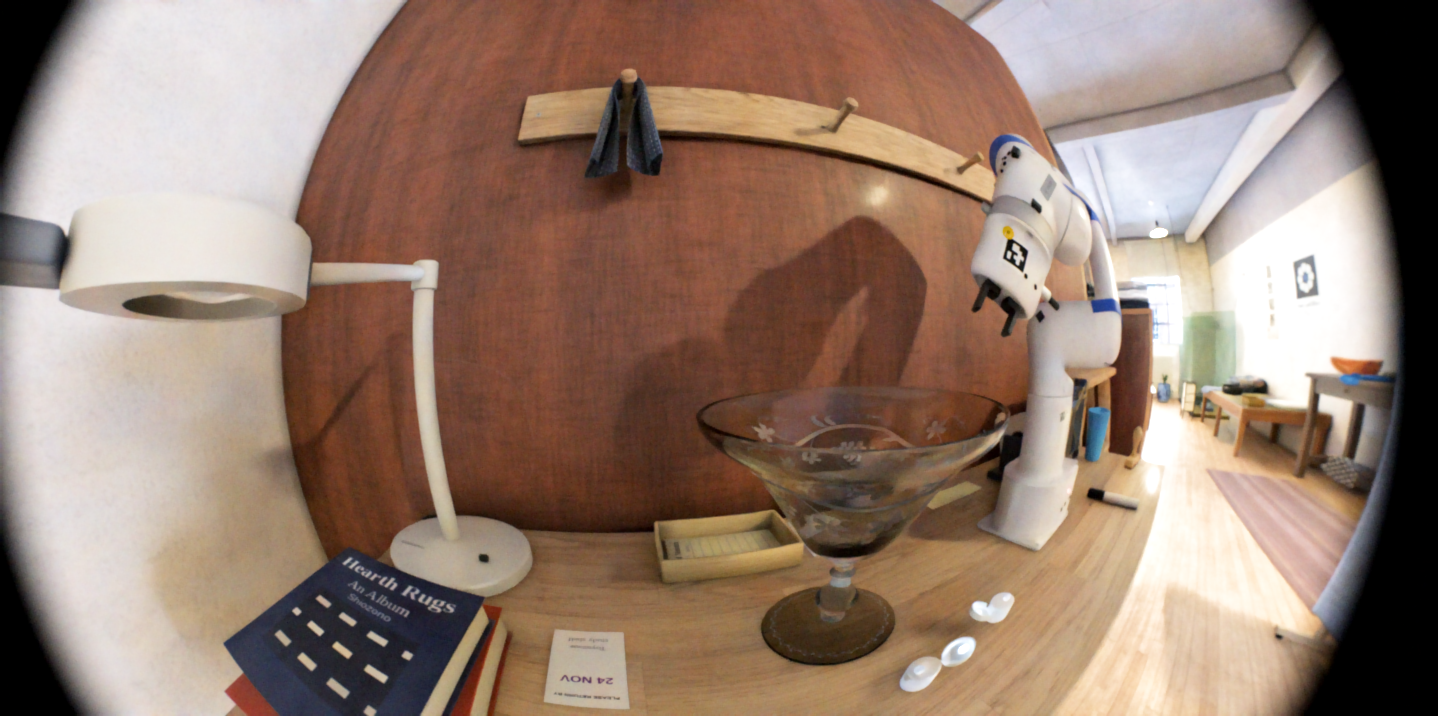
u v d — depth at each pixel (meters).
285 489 0.305
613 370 0.473
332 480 0.400
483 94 0.431
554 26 0.439
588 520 0.472
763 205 0.494
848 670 0.179
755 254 0.494
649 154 0.400
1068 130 1.141
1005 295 0.219
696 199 0.482
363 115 0.383
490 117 0.436
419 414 0.319
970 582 0.236
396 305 0.426
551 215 0.457
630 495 0.479
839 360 0.513
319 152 0.362
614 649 0.230
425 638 0.128
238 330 0.196
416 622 0.140
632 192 0.471
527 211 0.452
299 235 0.076
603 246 0.468
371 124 0.392
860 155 0.496
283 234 0.060
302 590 0.082
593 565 0.373
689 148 0.479
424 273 0.314
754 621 0.271
